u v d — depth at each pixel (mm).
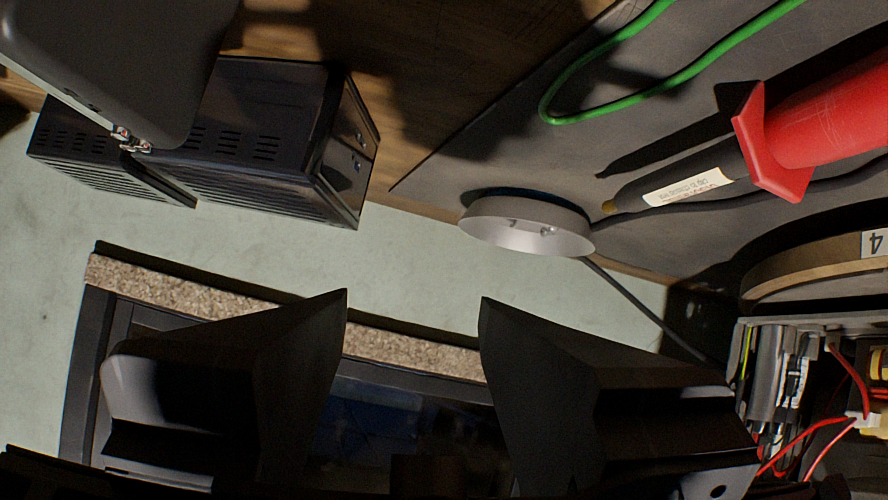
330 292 157
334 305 144
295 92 297
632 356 105
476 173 424
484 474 4388
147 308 543
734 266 511
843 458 395
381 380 608
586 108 284
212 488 80
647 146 309
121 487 88
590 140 321
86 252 502
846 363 322
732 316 729
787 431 447
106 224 512
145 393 89
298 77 299
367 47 278
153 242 526
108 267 491
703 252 490
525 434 127
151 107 199
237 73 304
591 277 664
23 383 463
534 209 414
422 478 72
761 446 394
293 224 570
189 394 89
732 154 228
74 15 151
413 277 601
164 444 91
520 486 128
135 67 185
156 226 528
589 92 266
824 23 161
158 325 544
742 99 211
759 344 417
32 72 150
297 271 567
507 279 632
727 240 438
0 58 140
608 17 203
